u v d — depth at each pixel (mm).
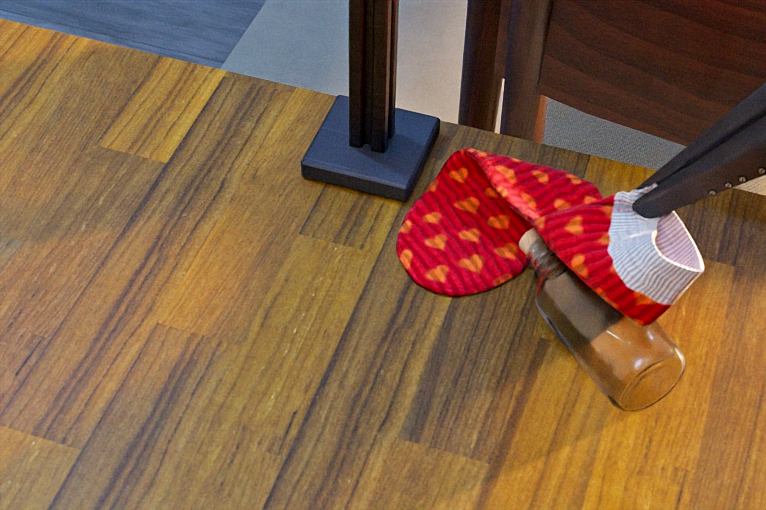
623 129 1100
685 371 596
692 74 736
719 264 643
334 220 659
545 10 752
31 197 666
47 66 739
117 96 722
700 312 621
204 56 1897
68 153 689
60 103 717
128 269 633
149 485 548
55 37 758
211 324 610
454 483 552
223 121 710
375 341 605
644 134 1096
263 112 715
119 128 704
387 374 592
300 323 611
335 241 649
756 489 553
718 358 602
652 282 540
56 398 579
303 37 1926
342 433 569
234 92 727
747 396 587
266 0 1995
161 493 546
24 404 576
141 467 555
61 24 1943
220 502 543
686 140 769
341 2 1988
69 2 1982
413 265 633
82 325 608
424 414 577
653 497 549
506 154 695
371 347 602
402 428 571
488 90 1282
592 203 574
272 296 623
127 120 709
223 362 595
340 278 632
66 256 638
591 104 785
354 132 671
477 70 1264
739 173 521
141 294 622
